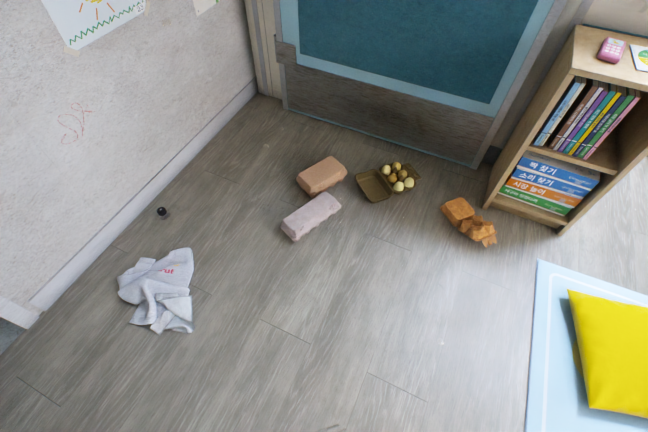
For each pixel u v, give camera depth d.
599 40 0.992
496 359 1.073
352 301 1.180
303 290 1.202
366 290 1.204
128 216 1.341
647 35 1.006
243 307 1.166
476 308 1.168
